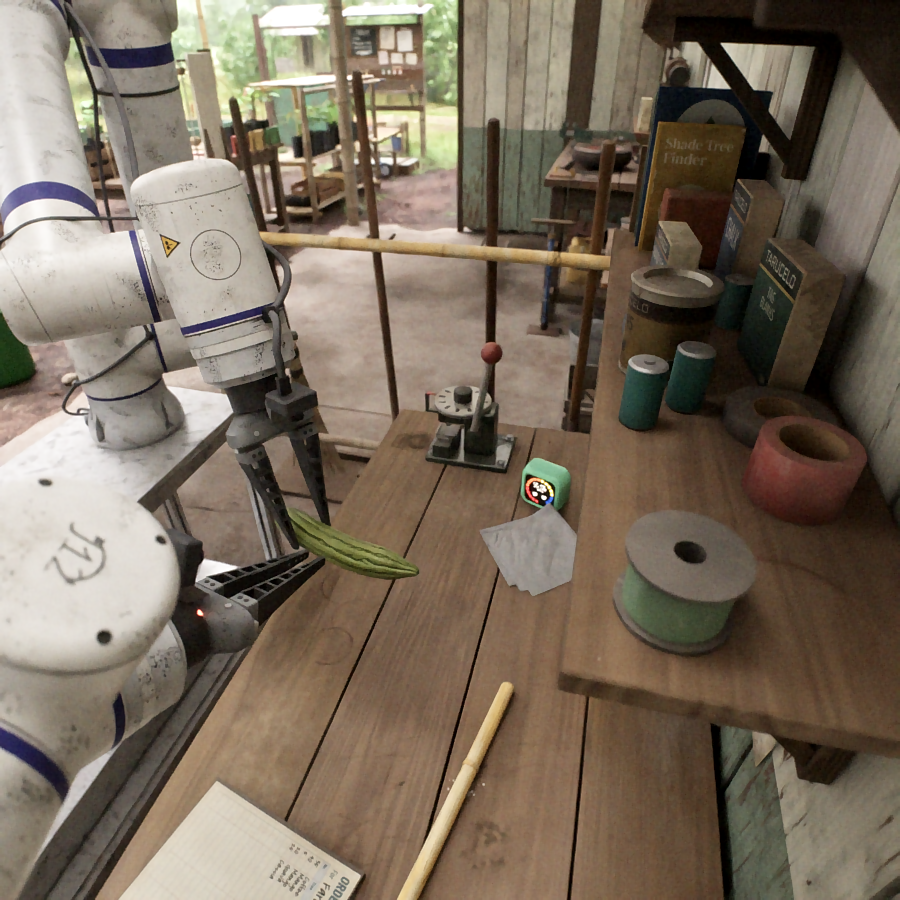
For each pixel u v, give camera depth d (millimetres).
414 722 745
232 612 465
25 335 569
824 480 379
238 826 630
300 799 666
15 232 574
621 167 3467
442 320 3714
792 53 840
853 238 550
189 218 494
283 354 565
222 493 2313
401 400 2899
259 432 582
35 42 686
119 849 1163
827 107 662
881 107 517
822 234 634
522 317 3751
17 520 239
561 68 4466
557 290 3593
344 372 3144
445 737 728
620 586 354
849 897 382
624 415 501
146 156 948
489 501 1102
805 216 698
